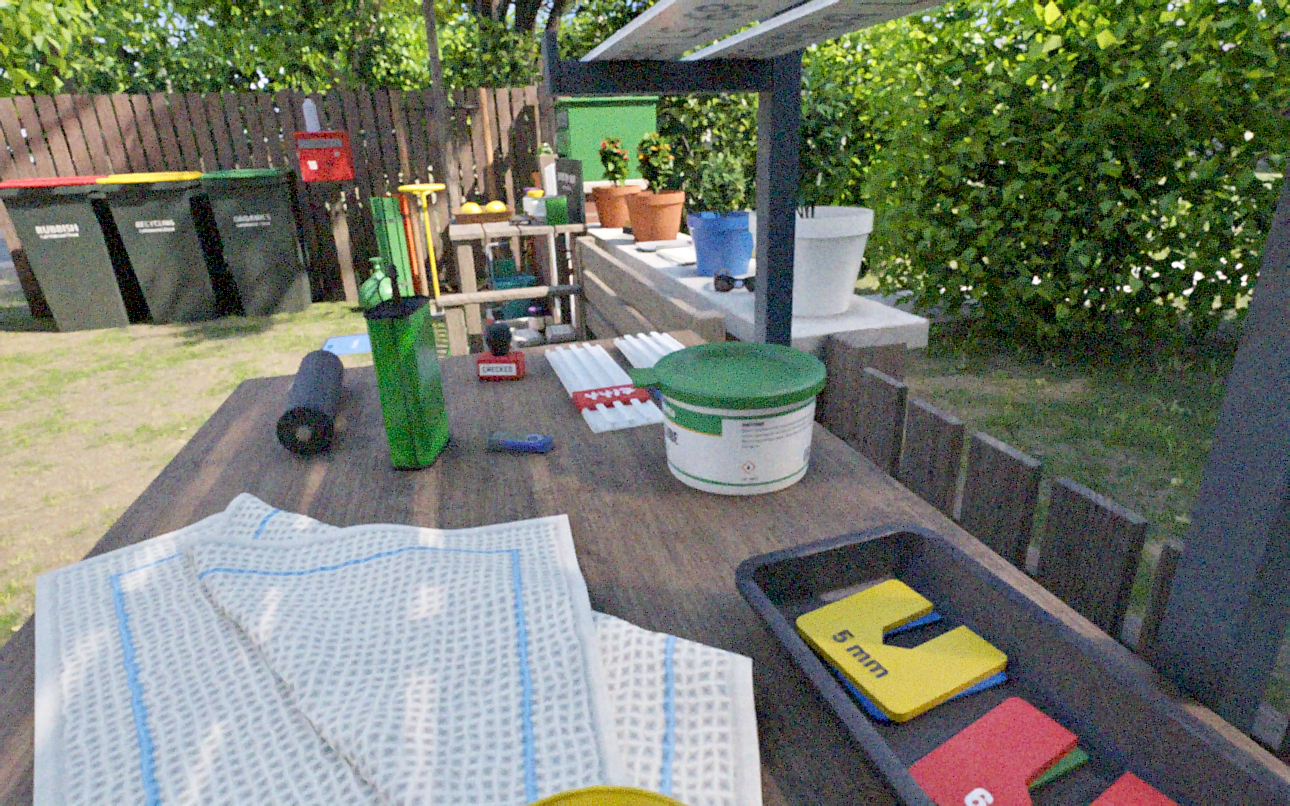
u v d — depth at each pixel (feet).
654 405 2.103
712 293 4.639
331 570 1.290
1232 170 9.642
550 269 13.561
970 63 10.637
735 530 1.434
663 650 1.009
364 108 16.876
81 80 18.270
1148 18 8.678
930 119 11.366
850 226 3.708
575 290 7.013
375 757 0.860
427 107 15.692
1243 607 0.895
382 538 1.362
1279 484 0.836
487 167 16.429
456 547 1.362
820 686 0.887
